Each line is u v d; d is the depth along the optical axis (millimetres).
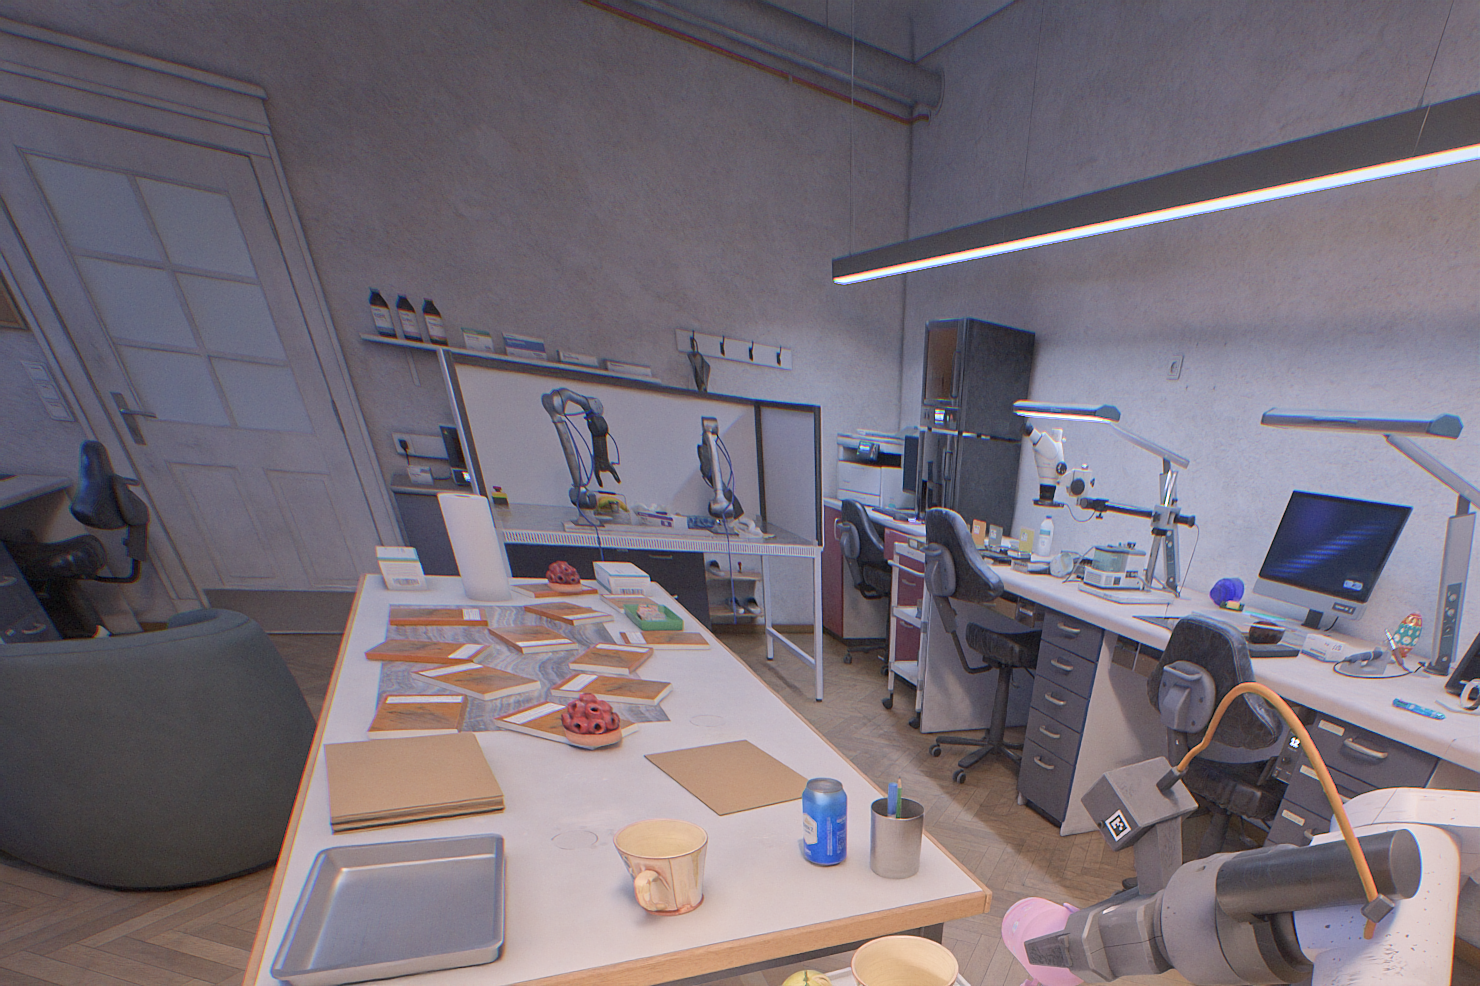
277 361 3739
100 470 3226
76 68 3020
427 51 3426
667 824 947
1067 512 4056
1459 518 2179
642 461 4122
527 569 4238
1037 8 3440
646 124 3891
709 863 1054
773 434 4157
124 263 3362
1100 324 3558
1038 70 3519
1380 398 2585
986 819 3334
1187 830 3494
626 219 4055
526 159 3758
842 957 2344
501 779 1198
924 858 1142
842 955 2352
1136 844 492
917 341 4889
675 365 4515
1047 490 3090
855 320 4835
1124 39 3098
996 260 4068
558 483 3995
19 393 3412
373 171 3545
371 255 3689
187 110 3195
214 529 3963
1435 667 2399
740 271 4413
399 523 4308
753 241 4365
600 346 4298
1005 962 2425
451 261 3830
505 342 3973
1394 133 1790
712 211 4205
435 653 1632
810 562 5564
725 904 972
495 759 1258
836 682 4831
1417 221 2371
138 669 1880
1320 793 2117
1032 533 3959
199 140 3257
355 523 4216
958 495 4171
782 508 4304
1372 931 355
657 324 4366
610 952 861
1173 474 2799
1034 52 3514
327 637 4383
